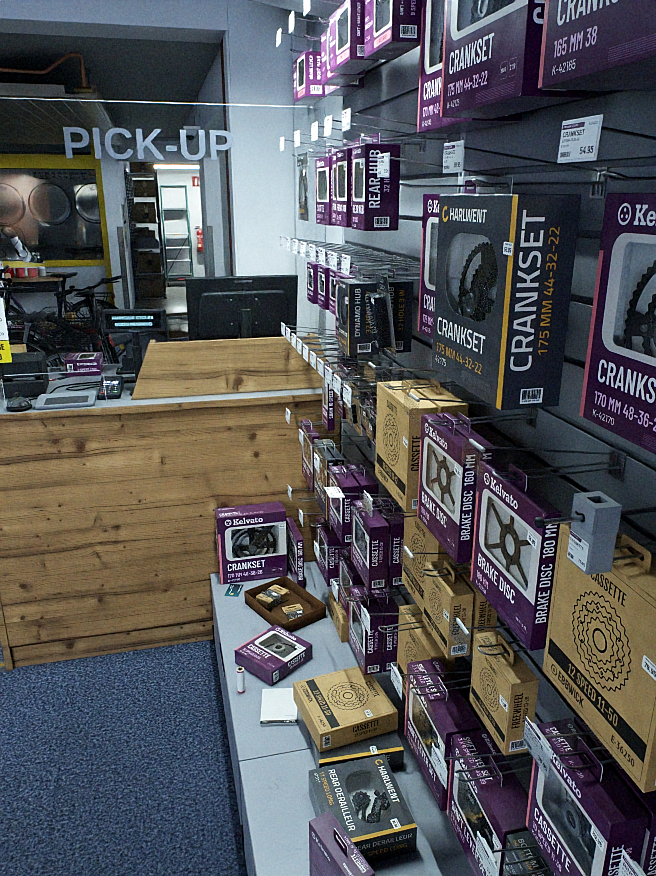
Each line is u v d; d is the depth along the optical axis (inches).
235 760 78.92
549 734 37.47
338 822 57.28
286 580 104.63
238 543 106.30
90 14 107.72
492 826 47.05
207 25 111.96
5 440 95.32
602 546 29.57
